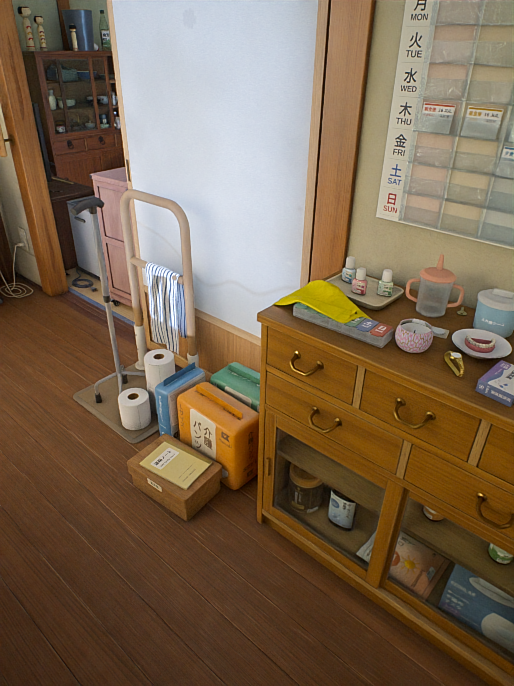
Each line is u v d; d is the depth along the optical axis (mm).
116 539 1502
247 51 1398
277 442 1351
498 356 993
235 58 1435
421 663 1204
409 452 1035
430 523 1196
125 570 1413
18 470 1739
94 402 2063
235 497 1651
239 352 1984
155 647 1230
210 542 1498
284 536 1517
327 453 1214
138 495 1651
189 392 1712
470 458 937
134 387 2158
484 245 1162
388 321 1142
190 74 1574
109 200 2482
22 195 2678
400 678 1174
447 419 937
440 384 930
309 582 1392
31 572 1401
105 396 2099
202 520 1568
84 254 3159
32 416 1993
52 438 1884
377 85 1183
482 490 945
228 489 1680
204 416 1616
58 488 1672
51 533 1516
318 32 1236
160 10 1552
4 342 2485
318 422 1187
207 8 1431
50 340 2507
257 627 1278
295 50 1298
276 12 1291
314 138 1364
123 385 2169
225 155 1610
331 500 1429
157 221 1994
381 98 1189
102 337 2540
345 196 1344
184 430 1739
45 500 1626
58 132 4236
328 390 1122
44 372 2262
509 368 930
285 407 1249
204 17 1451
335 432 1161
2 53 2278
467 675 1180
